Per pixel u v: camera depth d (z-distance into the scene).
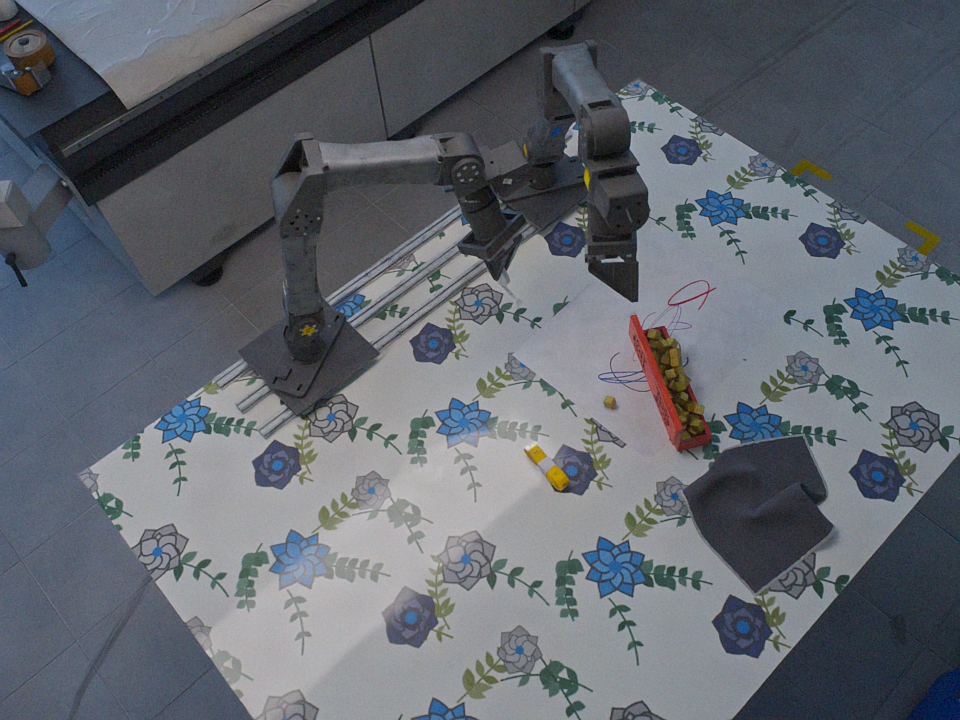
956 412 1.424
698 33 3.363
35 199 2.097
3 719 2.063
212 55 2.144
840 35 3.322
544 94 1.306
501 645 1.247
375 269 1.616
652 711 1.190
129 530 1.369
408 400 1.479
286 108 2.516
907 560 2.186
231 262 2.820
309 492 1.392
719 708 1.188
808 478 1.369
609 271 1.229
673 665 1.222
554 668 1.226
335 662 1.243
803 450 1.396
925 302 1.547
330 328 1.525
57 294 2.776
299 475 1.409
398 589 1.298
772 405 1.445
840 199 2.861
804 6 3.428
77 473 2.418
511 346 1.532
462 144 1.208
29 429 2.503
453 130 3.119
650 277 1.603
